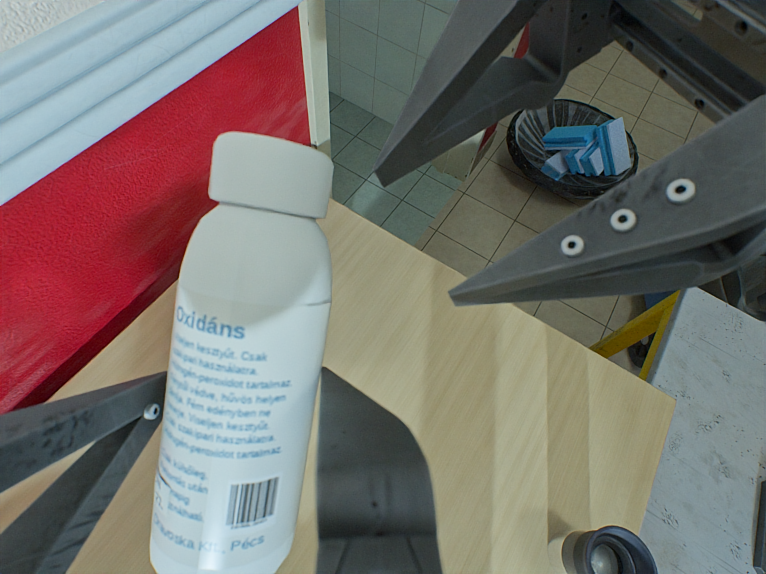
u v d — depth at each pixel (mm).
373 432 84
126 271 344
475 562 291
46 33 212
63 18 216
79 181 269
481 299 115
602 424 343
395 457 73
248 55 333
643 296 1335
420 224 1392
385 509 67
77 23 218
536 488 316
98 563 274
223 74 322
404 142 129
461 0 120
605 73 1858
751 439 457
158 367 334
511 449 328
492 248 1372
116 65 240
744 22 100
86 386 323
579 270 97
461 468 318
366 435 83
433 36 1250
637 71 1883
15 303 276
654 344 533
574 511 311
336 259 394
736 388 483
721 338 512
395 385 343
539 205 1474
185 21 263
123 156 286
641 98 1797
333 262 392
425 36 1264
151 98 268
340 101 1634
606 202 92
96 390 116
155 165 312
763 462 447
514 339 371
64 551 98
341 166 1481
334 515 66
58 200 264
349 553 64
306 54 387
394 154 130
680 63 124
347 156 1505
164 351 340
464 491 311
